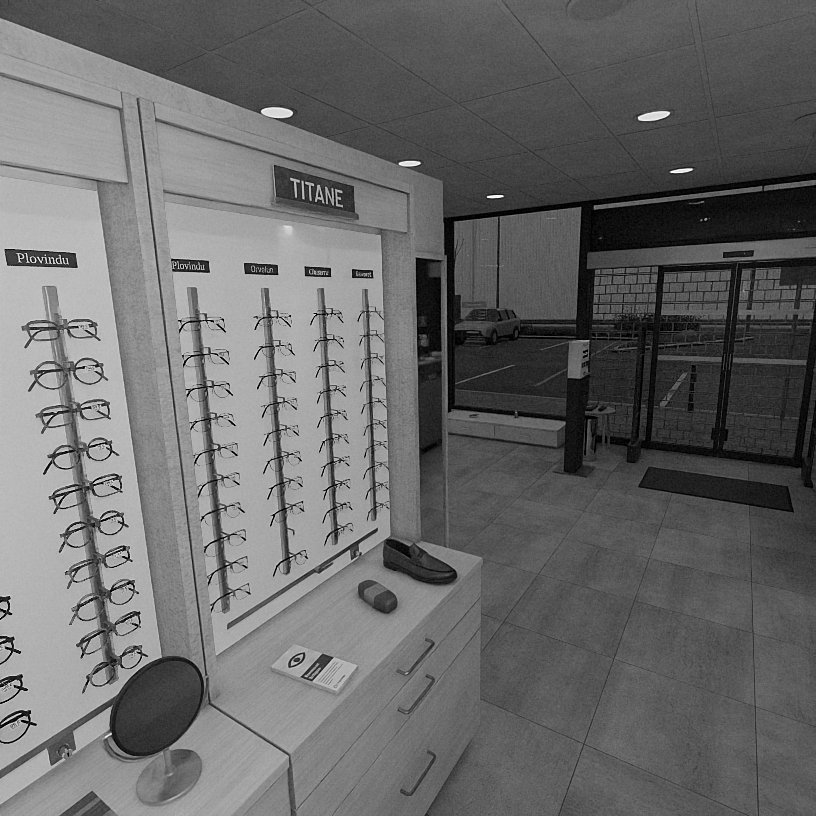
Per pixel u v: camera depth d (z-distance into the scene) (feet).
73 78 2.884
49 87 2.802
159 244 3.394
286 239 4.875
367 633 4.906
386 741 4.758
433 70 8.091
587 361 17.061
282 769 3.558
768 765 6.498
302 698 4.120
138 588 3.939
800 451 17.332
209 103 4.186
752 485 15.835
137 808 3.250
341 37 7.013
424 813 5.591
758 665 8.240
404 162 13.422
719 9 6.544
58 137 2.883
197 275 4.118
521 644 8.874
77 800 3.312
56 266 3.253
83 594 3.598
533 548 12.252
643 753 6.710
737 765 6.508
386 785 4.833
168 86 3.886
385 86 8.652
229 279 4.377
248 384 4.652
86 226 3.396
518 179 15.709
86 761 3.595
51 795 3.350
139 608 3.961
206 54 7.380
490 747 6.855
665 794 6.154
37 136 2.798
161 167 3.397
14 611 3.249
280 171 4.216
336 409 5.724
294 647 4.673
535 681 8.012
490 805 6.071
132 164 3.199
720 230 17.639
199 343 4.113
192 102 4.061
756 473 16.947
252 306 4.609
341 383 5.755
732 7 6.505
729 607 9.775
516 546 12.371
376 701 4.545
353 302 5.802
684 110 10.127
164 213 3.403
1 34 3.014
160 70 7.866
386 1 6.194
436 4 6.282
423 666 5.249
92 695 3.716
